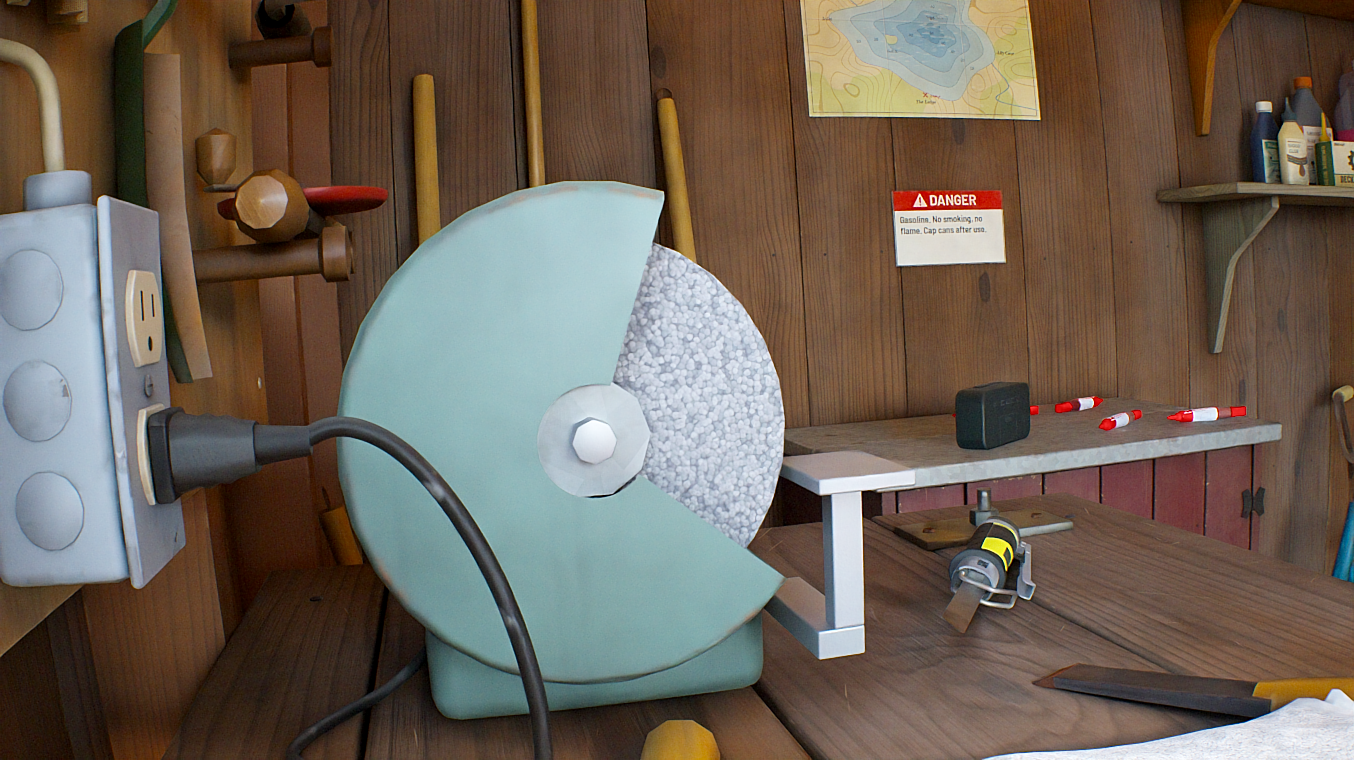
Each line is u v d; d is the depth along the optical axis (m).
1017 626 0.573
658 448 0.415
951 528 0.790
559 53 1.639
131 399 0.284
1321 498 1.996
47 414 0.270
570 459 0.404
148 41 0.419
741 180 1.709
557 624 0.398
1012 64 1.780
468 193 1.631
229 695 0.528
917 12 1.741
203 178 0.562
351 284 1.609
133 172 0.396
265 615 0.678
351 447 0.379
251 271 0.520
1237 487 1.455
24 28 0.306
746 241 1.718
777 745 0.448
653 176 1.682
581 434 0.394
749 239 1.719
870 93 1.736
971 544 0.654
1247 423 1.455
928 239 1.772
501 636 0.395
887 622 0.603
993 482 1.371
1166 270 1.872
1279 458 1.962
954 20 1.754
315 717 0.499
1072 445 1.395
